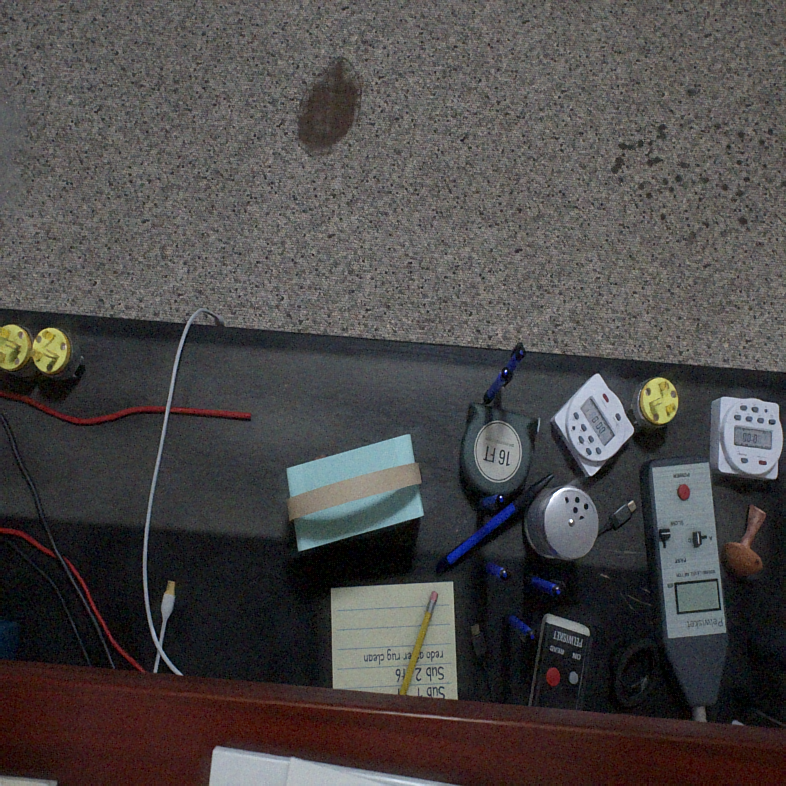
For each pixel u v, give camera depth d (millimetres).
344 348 731
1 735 201
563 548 611
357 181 1637
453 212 1627
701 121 1645
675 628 671
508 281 1609
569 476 715
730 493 712
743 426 687
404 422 723
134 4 1687
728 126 1643
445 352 730
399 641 695
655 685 694
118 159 1647
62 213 1635
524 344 1594
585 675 666
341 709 201
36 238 1629
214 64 1669
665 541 679
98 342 734
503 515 686
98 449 722
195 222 1630
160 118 1657
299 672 698
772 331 1592
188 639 702
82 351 733
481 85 1658
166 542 712
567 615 701
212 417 725
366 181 1636
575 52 1665
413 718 201
